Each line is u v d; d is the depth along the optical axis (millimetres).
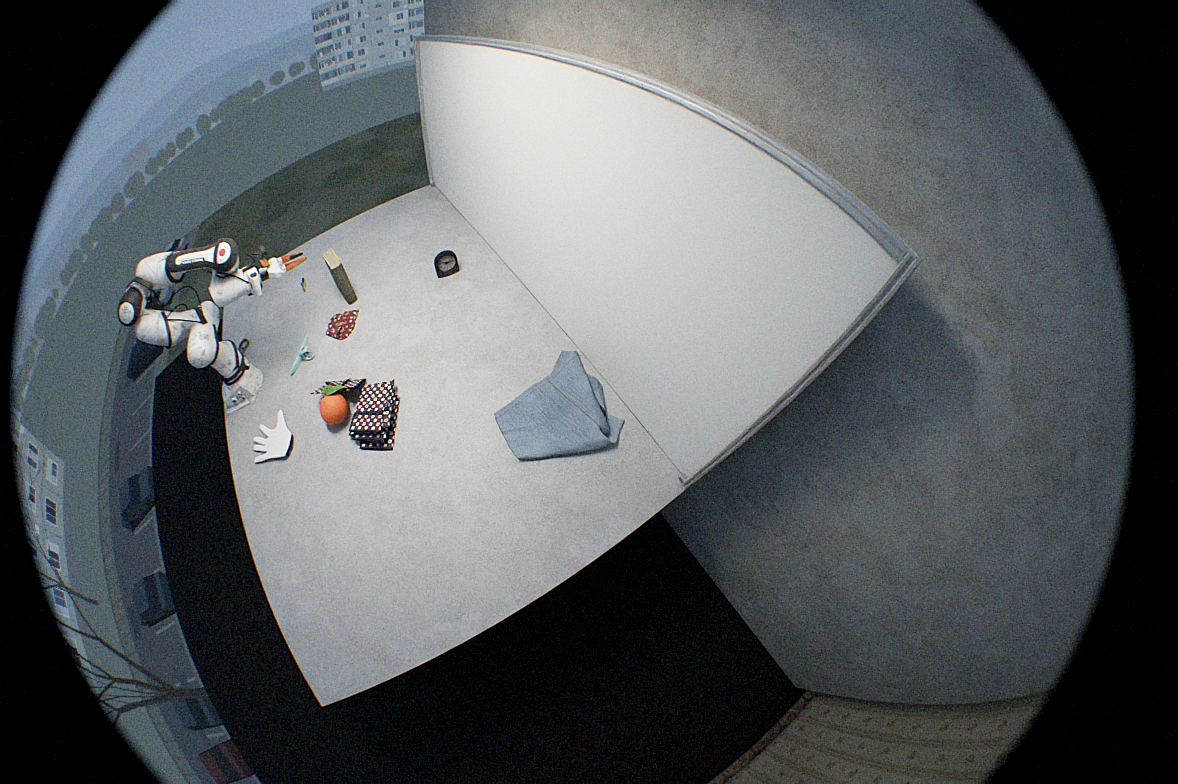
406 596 813
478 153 1092
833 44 256
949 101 158
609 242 807
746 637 1440
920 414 467
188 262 552
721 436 812
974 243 254
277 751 768
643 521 976
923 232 333
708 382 766
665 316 782
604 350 1088
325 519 874
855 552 729
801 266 447
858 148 355
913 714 542
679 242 633
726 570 1411
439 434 1041
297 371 1087
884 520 616
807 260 433
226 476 1512
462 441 1039
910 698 546
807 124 404
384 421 989
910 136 261
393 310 1243
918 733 425
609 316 972
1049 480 185
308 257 1370
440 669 1277
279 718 907
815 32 262
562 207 882
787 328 525
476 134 1029
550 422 1084
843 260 381
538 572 888
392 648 735
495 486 987
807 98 370
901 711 620
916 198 314
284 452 921
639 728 1204
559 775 1050
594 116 604
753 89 437
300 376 1079
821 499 792
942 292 347
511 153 928
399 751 1007
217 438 1607
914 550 542
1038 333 186
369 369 1119
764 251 490
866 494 650
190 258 554
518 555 905
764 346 587
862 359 553
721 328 658
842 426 658
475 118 973
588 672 1343
